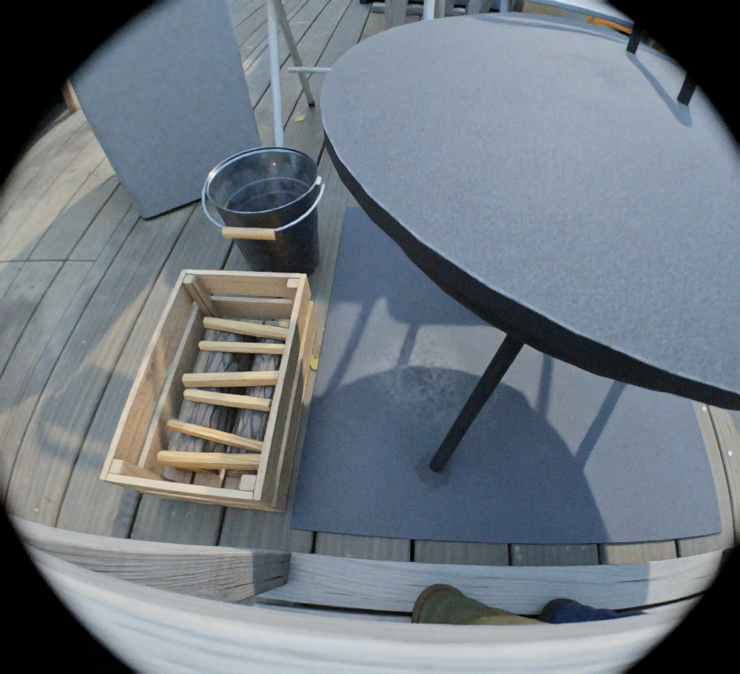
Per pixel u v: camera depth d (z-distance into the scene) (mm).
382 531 506
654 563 430
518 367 649
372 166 232
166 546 191
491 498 532
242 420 534
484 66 261
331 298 725
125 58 557
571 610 355
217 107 731
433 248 199
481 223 198
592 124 216
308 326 604
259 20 1776
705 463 553
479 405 451
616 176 192
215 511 518
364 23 1709
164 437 526
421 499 530
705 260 173
